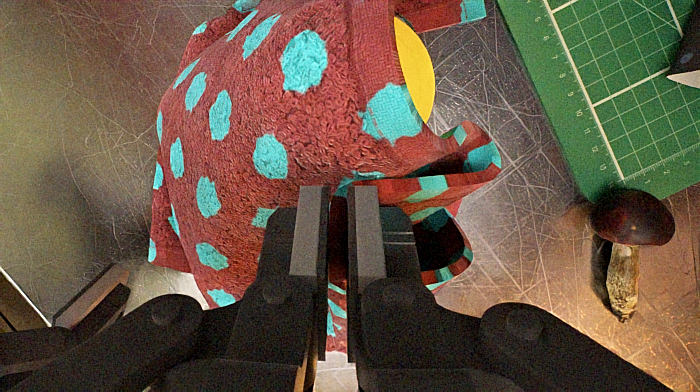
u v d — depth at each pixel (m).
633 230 0.257
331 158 0.152
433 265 0.224
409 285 0.096
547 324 0.086
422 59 0.154
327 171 0.156
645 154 0.279
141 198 0.302
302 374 0.083
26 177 0.304
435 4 0.274
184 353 0.091
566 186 0.286
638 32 0.271
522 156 0.286
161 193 0.291
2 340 0.169
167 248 0.296
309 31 0.147
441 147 0.145
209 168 0.189
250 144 0.167
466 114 0.284
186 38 0.288
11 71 0.296
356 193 0.125
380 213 0.125
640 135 0.278
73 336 0.179
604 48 0.273
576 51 0.274
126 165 0.300
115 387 0.082
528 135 0.284
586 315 0.295
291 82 0.150
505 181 0.288
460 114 0.285
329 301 0.193
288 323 0.090
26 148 0.302
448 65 0.281
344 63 0.140
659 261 0.289
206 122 0.186
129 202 0.303
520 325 0.084
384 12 0.134
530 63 0.276
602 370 0.077
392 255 0.112
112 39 0.290
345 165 0.153
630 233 0.257
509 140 0.285
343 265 0.128
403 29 0.153
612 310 0.289
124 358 0.087
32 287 0.313
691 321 0.292
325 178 0.158
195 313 0.094
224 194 0.187
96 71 0.293
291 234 0.121
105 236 0.306
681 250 0.287
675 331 0.294
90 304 0.192
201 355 0.093
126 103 0.295
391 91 0.135
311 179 0.161
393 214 0.124
